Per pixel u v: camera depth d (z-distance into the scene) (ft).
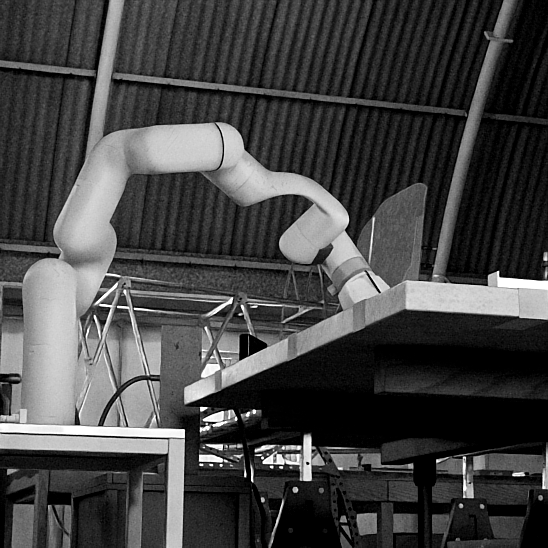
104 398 33.760
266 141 32.473
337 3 31.235
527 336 7.146
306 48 31.705
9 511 24.745
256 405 10.126
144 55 30.993
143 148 8.806
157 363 34.256
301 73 31.966
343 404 9.417
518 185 34.362
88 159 9.006
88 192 8.908
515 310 6.636
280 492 22.300
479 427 8.595
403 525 35.259
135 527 9.497
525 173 34.238
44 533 21.200
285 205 33.203
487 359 7.592
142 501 10.565
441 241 33.845
